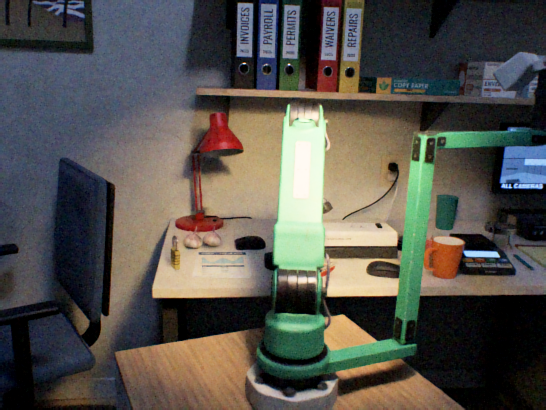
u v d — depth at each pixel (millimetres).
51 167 1957
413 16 1950
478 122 2076
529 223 1907
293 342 976
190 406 1020
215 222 1940
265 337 1017
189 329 2174
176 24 1876
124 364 1155
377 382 1121
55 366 1565
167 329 1484
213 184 2033
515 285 1505
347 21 1690
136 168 1989
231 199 2055
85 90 1901
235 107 1969
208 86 1863
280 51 1694
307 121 1069
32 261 2038
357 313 2232
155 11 1858
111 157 1969
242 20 1658
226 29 1897
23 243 2017
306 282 968
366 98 1748
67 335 1730
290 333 972
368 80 1830
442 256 1512
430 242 1610
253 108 1976
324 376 1051
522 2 1945
